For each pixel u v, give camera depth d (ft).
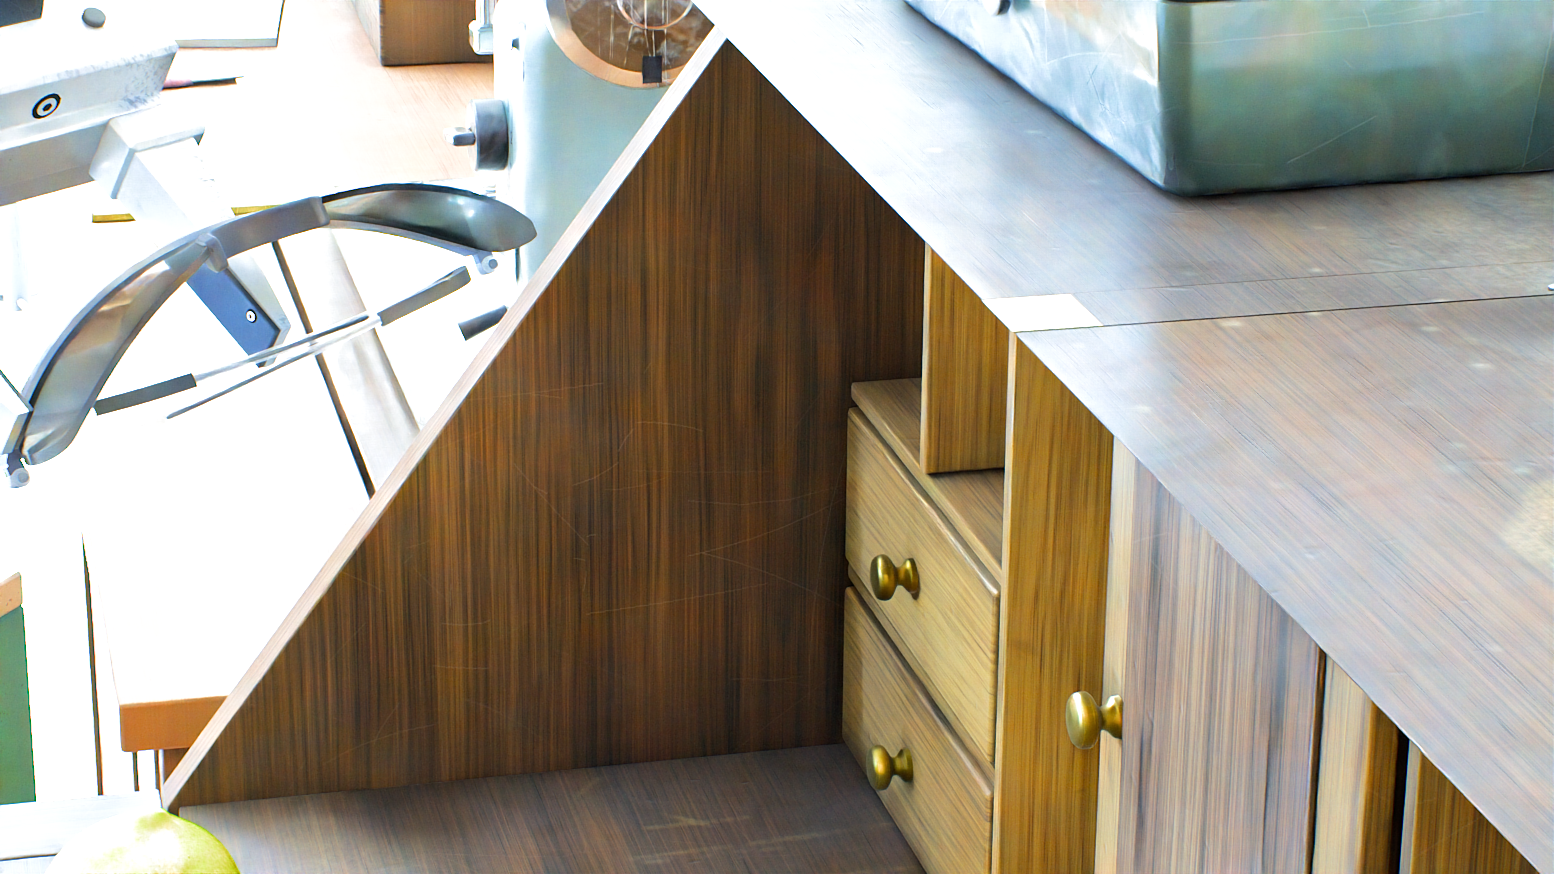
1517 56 2.999
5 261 11.905
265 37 7.306
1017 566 3.494
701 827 3.986
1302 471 2.375
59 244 5.991
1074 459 3.470
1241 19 2.912
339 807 4.025
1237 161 2.970
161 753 4.304
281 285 5.790
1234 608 2.772
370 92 6.971
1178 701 2.915
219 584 4.597
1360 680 2.053
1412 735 1.983
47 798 9.671
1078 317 2.681
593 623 4.072
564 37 4.696
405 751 4.069
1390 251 2.847
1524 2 2.978
